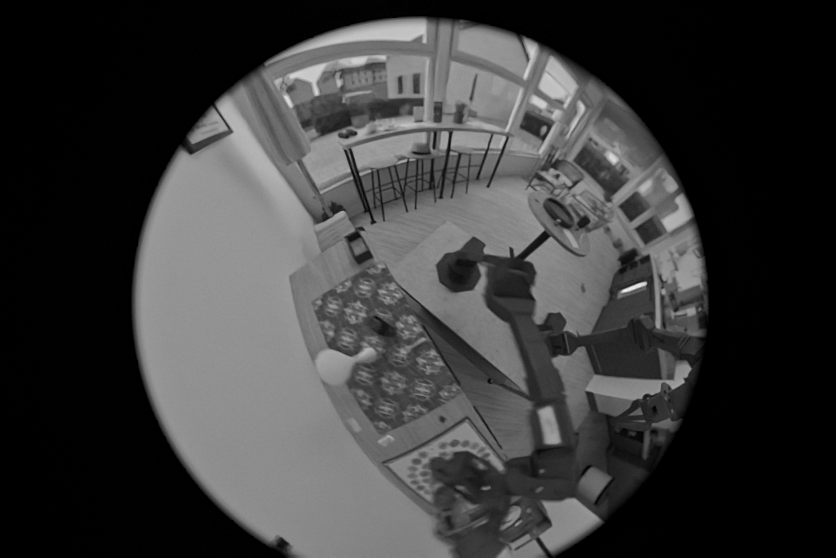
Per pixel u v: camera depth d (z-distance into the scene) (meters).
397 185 1.449
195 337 0.081
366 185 1.254
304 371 0.341
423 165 1.325
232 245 0.212
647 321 0.118
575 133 1.005
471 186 1.744
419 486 0.280
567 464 0.053
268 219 0.420
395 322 0.444
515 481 0.075
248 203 0.287
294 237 0.651
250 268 0.275
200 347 0.086
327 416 0.310
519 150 1.490
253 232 0.311
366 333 0.432
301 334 0.419
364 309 0.452
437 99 0.608
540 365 0.145
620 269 1.338
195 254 0.097
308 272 0.487
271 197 0.468
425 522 0.190
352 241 0.514
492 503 0.068
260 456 0.088
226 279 0.182
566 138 1.233
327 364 0.233
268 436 0.128
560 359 0.529
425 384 0.395
